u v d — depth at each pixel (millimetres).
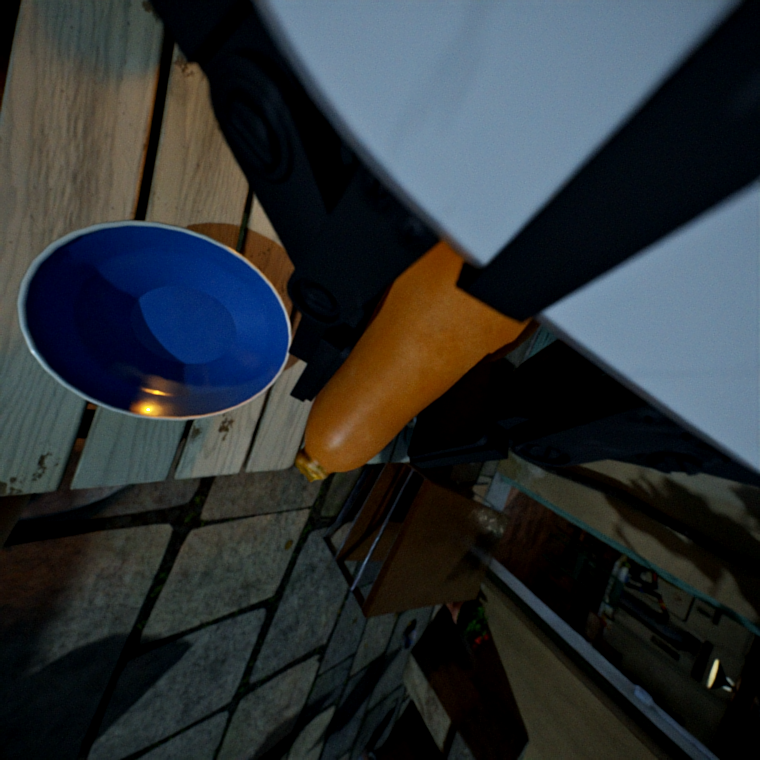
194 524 1088
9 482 279
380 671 2291
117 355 278
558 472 2390
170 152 282
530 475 2608
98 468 311
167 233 255
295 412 428
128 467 325
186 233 259
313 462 89
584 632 4282
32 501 599
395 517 1635
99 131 256
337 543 1612
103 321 269
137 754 1218
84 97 248
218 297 322
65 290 240
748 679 5229
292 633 1574
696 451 56
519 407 68
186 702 1286
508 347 93
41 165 243
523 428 66
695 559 1919
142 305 290
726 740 5246
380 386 83
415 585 1401
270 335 342
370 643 2101
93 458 306
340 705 2046
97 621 996
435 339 82
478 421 73
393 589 1279
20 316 219
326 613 1710
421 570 1404
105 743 1128
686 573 1930
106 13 245
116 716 1124
